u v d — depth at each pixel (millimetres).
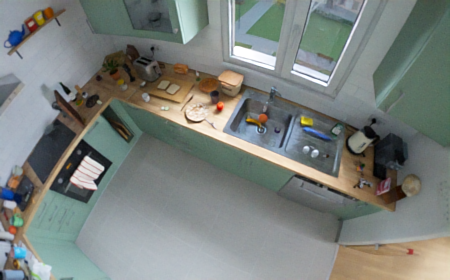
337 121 1445
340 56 1016
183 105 1531
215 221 1914
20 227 935
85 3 1023
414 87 611
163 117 1492
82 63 1609
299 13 898
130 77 1673
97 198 1966
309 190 1357
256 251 1750
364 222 1395
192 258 1713
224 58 1492
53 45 1193
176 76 1719
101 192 2014
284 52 1200
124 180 2131
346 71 1075
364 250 1502
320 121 1448
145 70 1553
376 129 1256
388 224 1060
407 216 895
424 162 903
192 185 2115
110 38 1808
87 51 1602
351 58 963
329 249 1712
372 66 935
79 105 1569
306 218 1904
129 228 1843
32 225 1050
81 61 1586
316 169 1236
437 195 691
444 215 585
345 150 1309
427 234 656
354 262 1604
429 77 528
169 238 1812
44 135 1406
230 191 2080
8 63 836
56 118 1519
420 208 802
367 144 1167
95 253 1656
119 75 1735
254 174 1754
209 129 1409
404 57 610
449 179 631
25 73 1030
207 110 1478
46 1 906
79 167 1437
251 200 2026
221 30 1261
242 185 2113
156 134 2120
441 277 1241
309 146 1335
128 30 1160
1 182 1002
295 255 1709
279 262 1682
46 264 903
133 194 2046
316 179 1205
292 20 974
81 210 1668
